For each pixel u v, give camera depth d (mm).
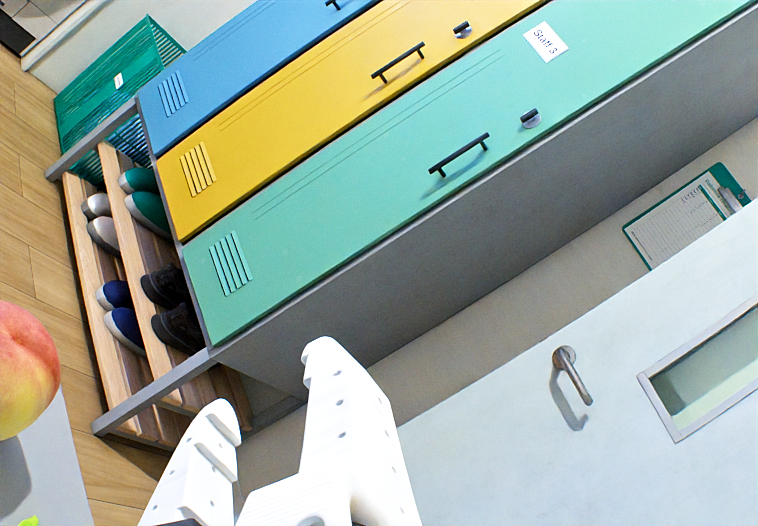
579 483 1514
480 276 1805
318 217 1610
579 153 1551
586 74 1468
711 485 1387
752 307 1490
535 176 1554
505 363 1825
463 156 1517
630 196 1796
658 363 1536
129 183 2077
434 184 1521
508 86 1535
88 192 2221
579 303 1801
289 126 1744
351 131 1685
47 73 2422
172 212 1802
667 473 1440
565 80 1483
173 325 1804
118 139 2236
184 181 1825
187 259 1724
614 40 1469
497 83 1549
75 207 2093
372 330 1803
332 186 1625
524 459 1587
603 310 1640
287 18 1898
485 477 1607
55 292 1869
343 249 1553
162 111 1967
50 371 397
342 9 1825
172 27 2512
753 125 1761
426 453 1687
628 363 1569
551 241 1811
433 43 1661
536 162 1514
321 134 1694
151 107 1995
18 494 402
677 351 1527
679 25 1417
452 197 1513
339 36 1791
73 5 2281
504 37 1587
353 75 1723
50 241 1978
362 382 147
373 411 141
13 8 2172
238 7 2563
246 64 1893
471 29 1630
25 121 2185
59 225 2070
